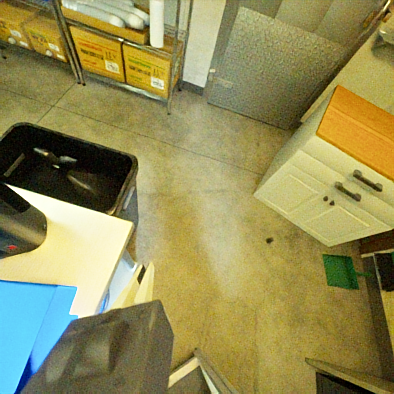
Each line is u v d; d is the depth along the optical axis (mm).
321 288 1475
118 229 504
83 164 960
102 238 487
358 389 1044
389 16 1278
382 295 1433
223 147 1928
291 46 1562
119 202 725
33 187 805
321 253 1611
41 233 441
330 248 1650
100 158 884
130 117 1862
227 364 1150
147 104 1986
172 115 1986
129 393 127
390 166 1043
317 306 1408
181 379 1078
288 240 1604
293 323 1324
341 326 1379
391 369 1255
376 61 1600
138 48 1565
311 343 1291
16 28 1639
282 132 2214
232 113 2189
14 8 1684
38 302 325
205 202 1609
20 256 435
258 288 1383
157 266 1315
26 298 325
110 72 1765
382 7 1257
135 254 1321
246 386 1121
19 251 421
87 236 482
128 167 896
